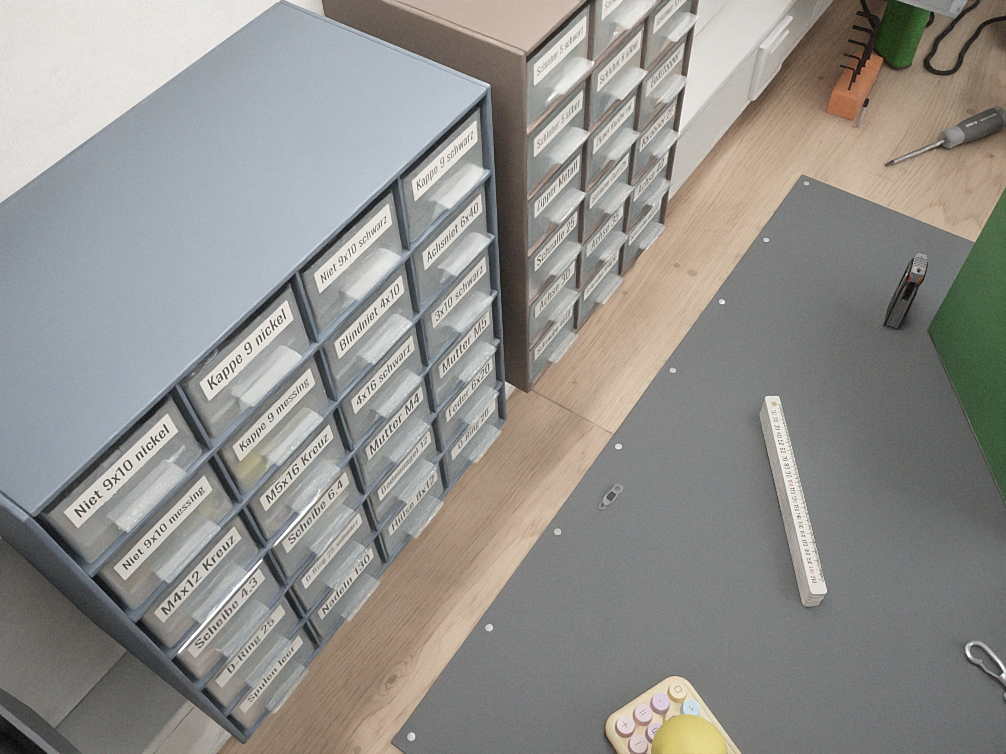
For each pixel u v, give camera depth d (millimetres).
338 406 512
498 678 899
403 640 928
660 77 696
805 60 1443
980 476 1008
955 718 863
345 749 869
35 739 529
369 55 508
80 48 450
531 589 951
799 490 968
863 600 932
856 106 1336
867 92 1370
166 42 490
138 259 424
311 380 477
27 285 417
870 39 1330
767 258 1202
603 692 888
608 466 1031
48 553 386
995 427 991
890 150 1318
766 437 1038
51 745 533
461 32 519
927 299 1153
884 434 1043
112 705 694
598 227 727
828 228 1229
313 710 891
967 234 1220
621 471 1027
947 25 1483
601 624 927
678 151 1078
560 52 542
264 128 475
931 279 1172
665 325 1149
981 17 1492
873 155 1313
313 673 912
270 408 457
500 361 686
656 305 1168
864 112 1327
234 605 518
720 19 1166
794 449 1036
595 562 965
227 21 518
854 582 943
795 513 952
